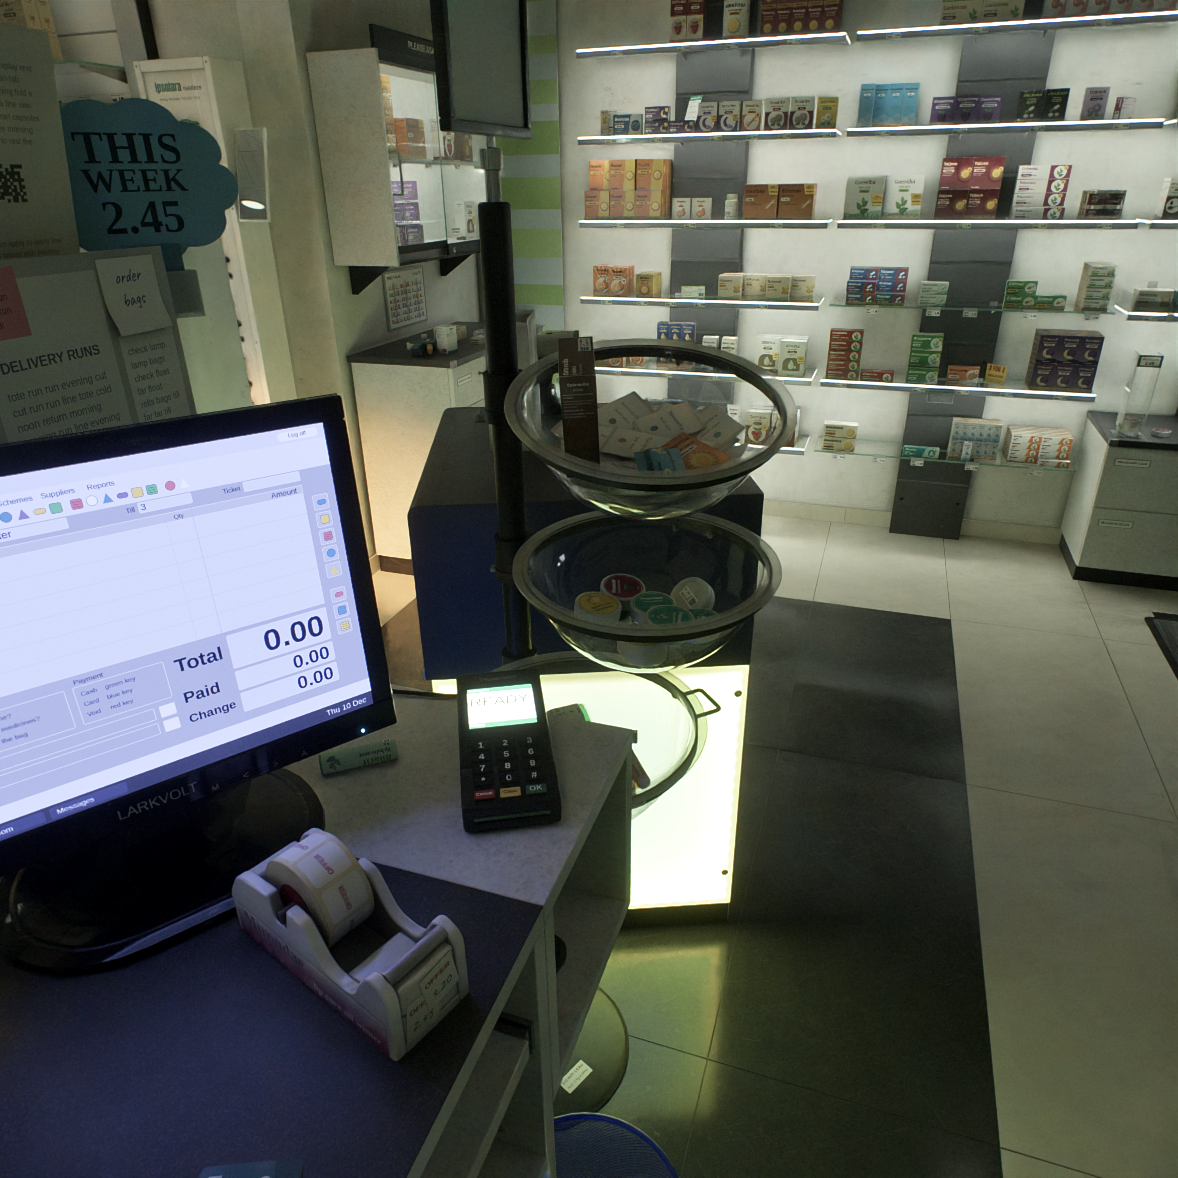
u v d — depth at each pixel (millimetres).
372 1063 505
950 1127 1448
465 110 875
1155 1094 1496
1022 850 2042
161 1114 479
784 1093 1506
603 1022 1629
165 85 2494
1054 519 3704
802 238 3566
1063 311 3162
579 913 873
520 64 980
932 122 3109
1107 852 2032
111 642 546
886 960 1760
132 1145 464
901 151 3322
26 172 651
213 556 571
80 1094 490
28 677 523
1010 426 3547
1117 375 3399
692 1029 1622
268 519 586
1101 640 2960
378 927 580
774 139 3229
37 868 636
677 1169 1393
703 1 3143
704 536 1444
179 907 600
